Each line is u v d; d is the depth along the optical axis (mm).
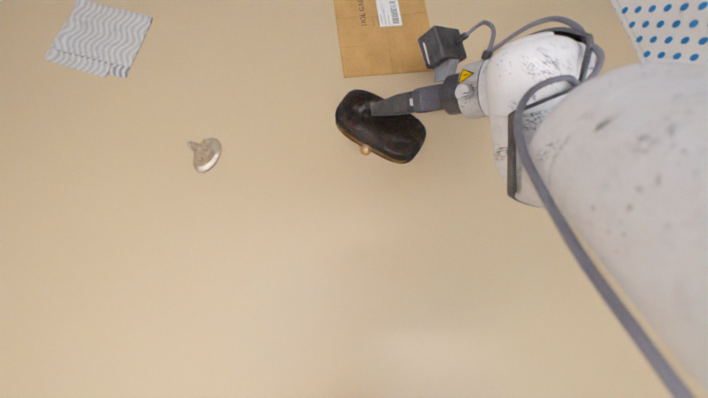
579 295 496
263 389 438
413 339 465
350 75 557
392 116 492
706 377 65
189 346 445
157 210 486
